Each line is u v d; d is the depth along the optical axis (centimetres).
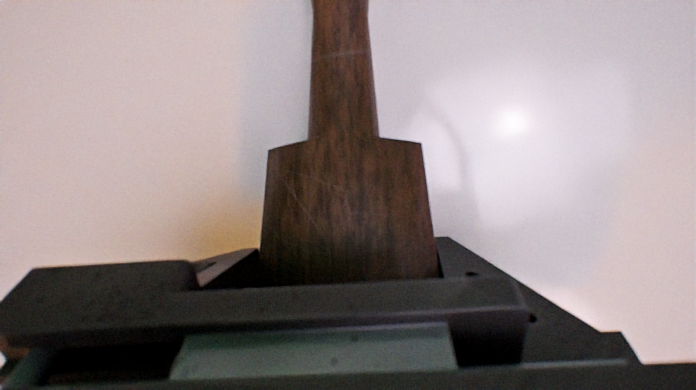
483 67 14.0
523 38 13.8
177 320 6.7
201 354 6.4
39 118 16.0
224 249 15.8
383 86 14.5
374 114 11.7
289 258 11.3
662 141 13.7
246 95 15.0
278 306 6.8
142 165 15.8
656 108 13.6
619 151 13.9
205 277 9.1
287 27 14.6
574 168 14.1
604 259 14.3
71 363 7.4
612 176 14.0
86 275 7.8
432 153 14.5
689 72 13.4
